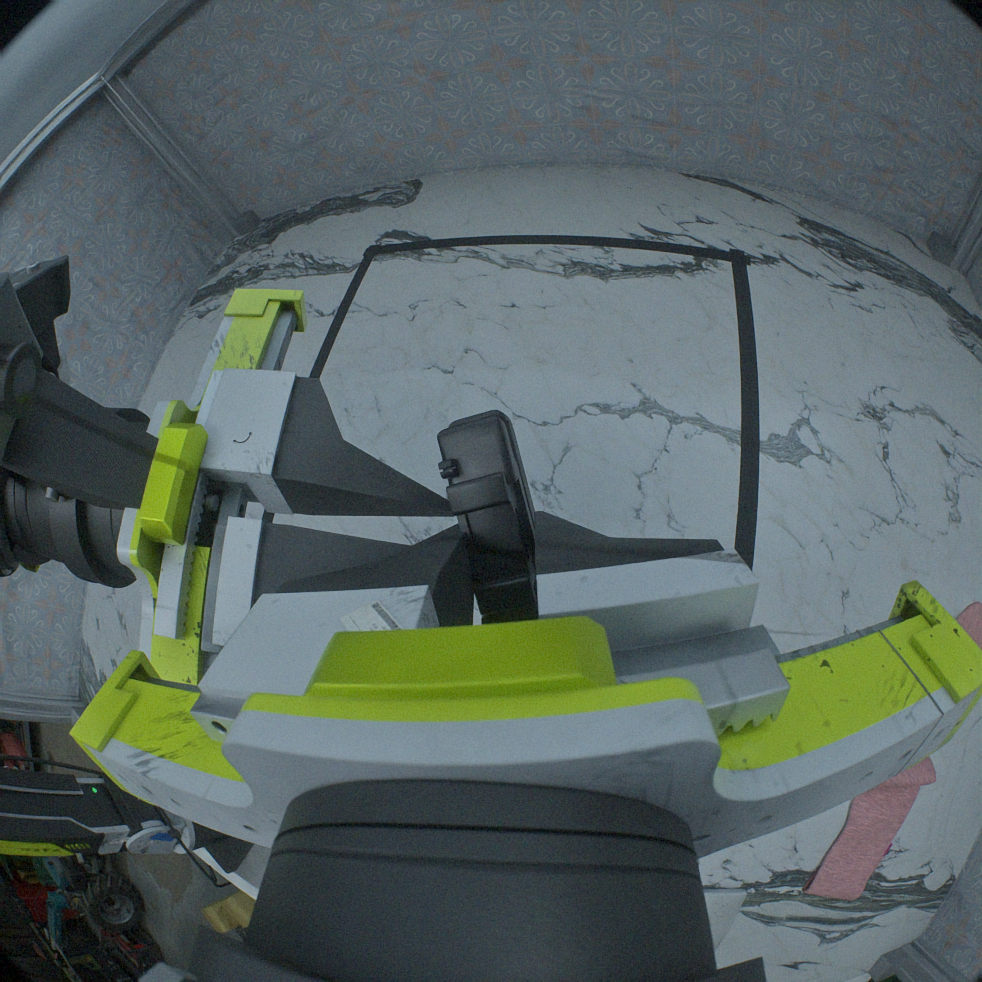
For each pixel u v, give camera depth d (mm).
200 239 614
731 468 346
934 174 230
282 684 57
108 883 924
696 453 357
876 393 327
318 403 133
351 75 368
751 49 228
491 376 423
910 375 320
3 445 52
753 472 340
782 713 51
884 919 147
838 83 207
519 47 320
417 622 69
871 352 338
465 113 439
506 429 133
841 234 385
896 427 313
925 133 181
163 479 97
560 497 373
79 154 259
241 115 409
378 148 512
